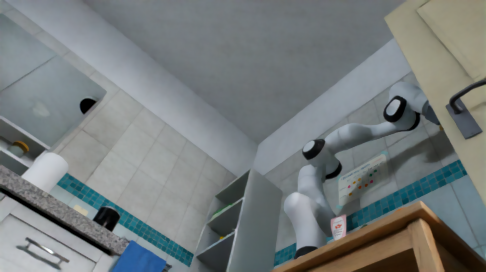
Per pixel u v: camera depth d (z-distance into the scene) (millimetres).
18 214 1104
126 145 2159
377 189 1576
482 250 1046
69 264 1130
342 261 906
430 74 1155
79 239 1188
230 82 2888
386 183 1555
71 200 1725
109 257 1223
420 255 729
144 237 1884
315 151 1530
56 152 1814
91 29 2561
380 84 2170
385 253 814
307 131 2576
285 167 2462
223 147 2843
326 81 2730
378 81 2214
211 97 3011
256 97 2931
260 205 2036
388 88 2050
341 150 1573
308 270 986
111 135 2123
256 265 1740
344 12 2392
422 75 1185
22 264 1043
